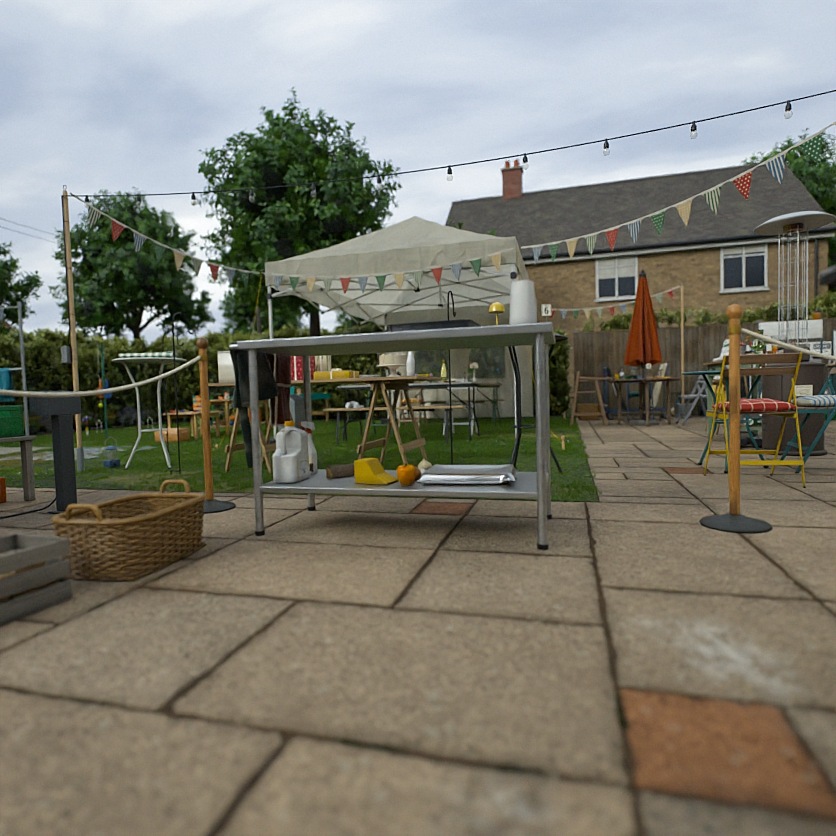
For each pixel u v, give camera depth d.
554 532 2.369
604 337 11.280
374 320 10.401
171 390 14.531
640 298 8.637
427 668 1.237
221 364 4.456
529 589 1.706
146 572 1.937
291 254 14.375
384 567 1.960
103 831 0.795
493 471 2.408
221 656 1.322
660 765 0.899
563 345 11.707
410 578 1.837
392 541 2.300
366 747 0.967
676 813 0.797
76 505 1.864
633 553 2.040
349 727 1.027
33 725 1.061
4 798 0.867
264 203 13.680
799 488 3.186
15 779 0.910
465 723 1.029
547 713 1.053
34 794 0.874
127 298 23.565
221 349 14.102
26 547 1.784
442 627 1.449
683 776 0.873
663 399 10.332
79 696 1.164
